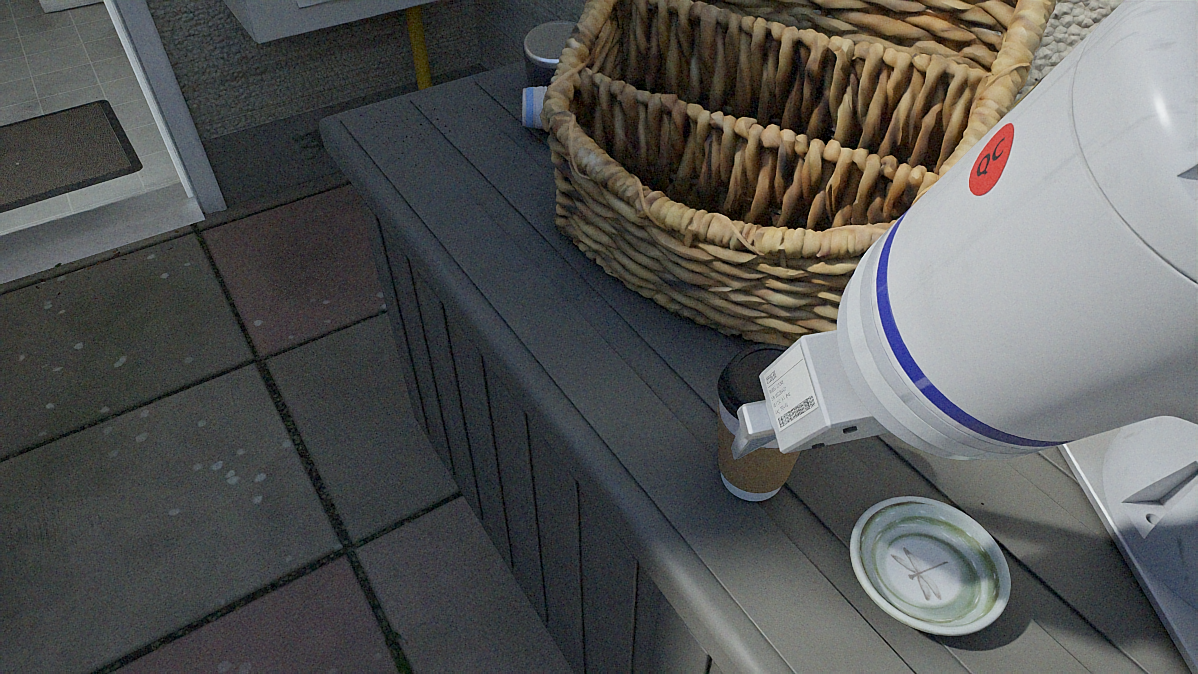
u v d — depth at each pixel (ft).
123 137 6.572
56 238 5.573
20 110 6.917
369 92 5.990
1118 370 0.679
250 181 5.910
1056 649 1.607
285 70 5.561
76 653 3.513
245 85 5.475
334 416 4.468
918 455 1.951
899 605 1.636
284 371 4.716
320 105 5.844
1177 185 0.541
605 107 2.288
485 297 2.375
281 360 4.780
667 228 2.095
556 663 3.471
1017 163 0.684
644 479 1.905
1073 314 0.664
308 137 5.953
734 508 1.846
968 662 1.589
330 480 4.162
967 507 1.845
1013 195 0.686
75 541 3.910
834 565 1.752
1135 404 0.723
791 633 1.633
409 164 2.883
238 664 3.472
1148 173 0.555
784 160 2.061
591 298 2.379
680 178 2.288
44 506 4.054
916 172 1.909
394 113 3.146
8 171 6.202
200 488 4.126
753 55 2.223
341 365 4.746
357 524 3.974
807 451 1.961
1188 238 0.549
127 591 3.720
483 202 2.731
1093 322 0.654
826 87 2.182
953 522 1.750
